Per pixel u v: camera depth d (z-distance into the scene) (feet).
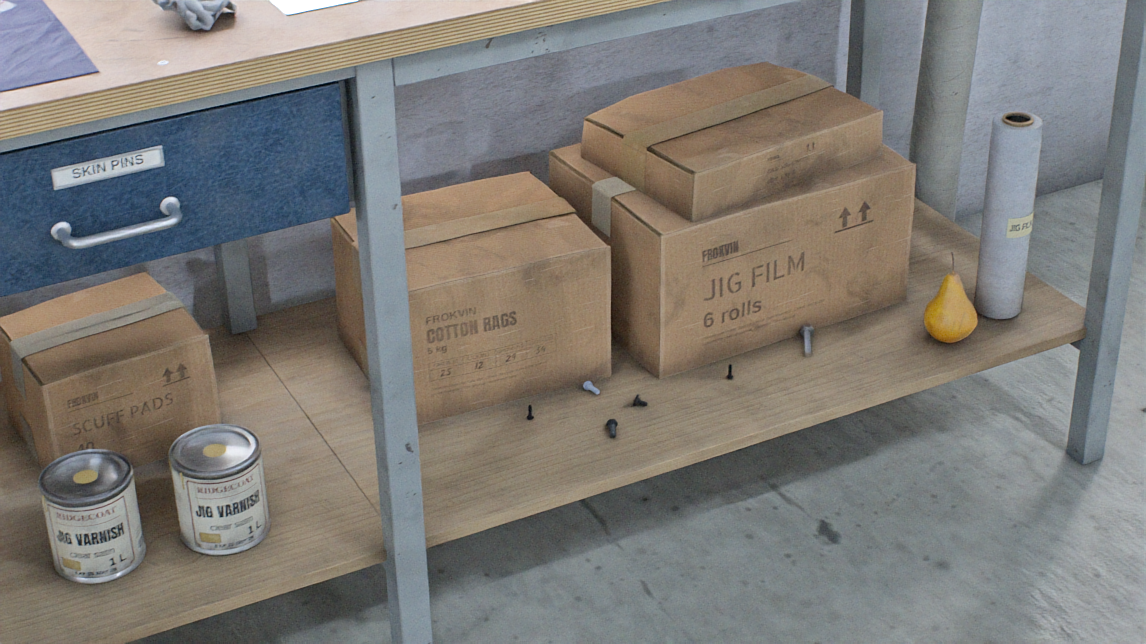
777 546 8.466
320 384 8.374
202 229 6.249
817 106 8.566
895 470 8.961
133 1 6.432
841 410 8.157
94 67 5.915
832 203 8.405
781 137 8.274
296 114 6.221
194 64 5.929
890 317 8.789
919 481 8.879
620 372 8.415
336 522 7.479
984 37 10.651
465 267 7.915
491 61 6.446
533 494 7.620
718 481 8.912
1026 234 8.527
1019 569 8.284
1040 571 8.268
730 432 7.982
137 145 6.006
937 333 8.497
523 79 9.353
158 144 6.038
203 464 7.183
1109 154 8.239
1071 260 10.725
